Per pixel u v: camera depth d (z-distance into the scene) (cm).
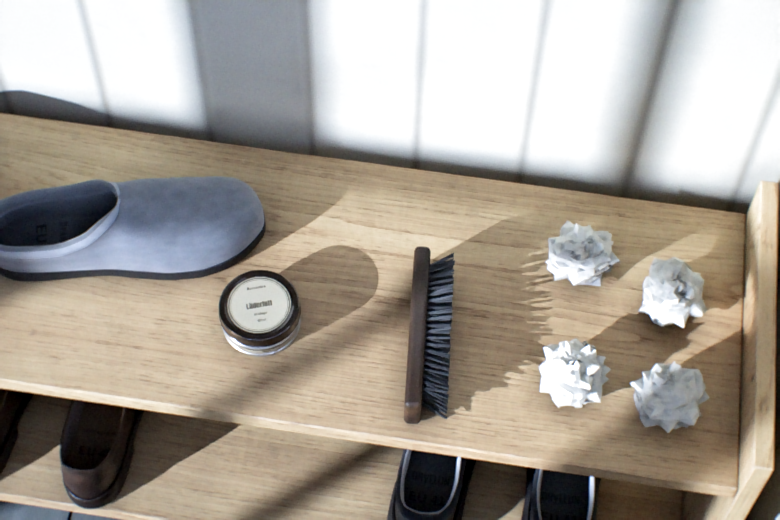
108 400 137.8
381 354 139.6
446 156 151.7
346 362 139.1
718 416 136.6
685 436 135.5
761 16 127.1
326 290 143.2
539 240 146.5
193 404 136.6
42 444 166.9
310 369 138.7
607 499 164.3
